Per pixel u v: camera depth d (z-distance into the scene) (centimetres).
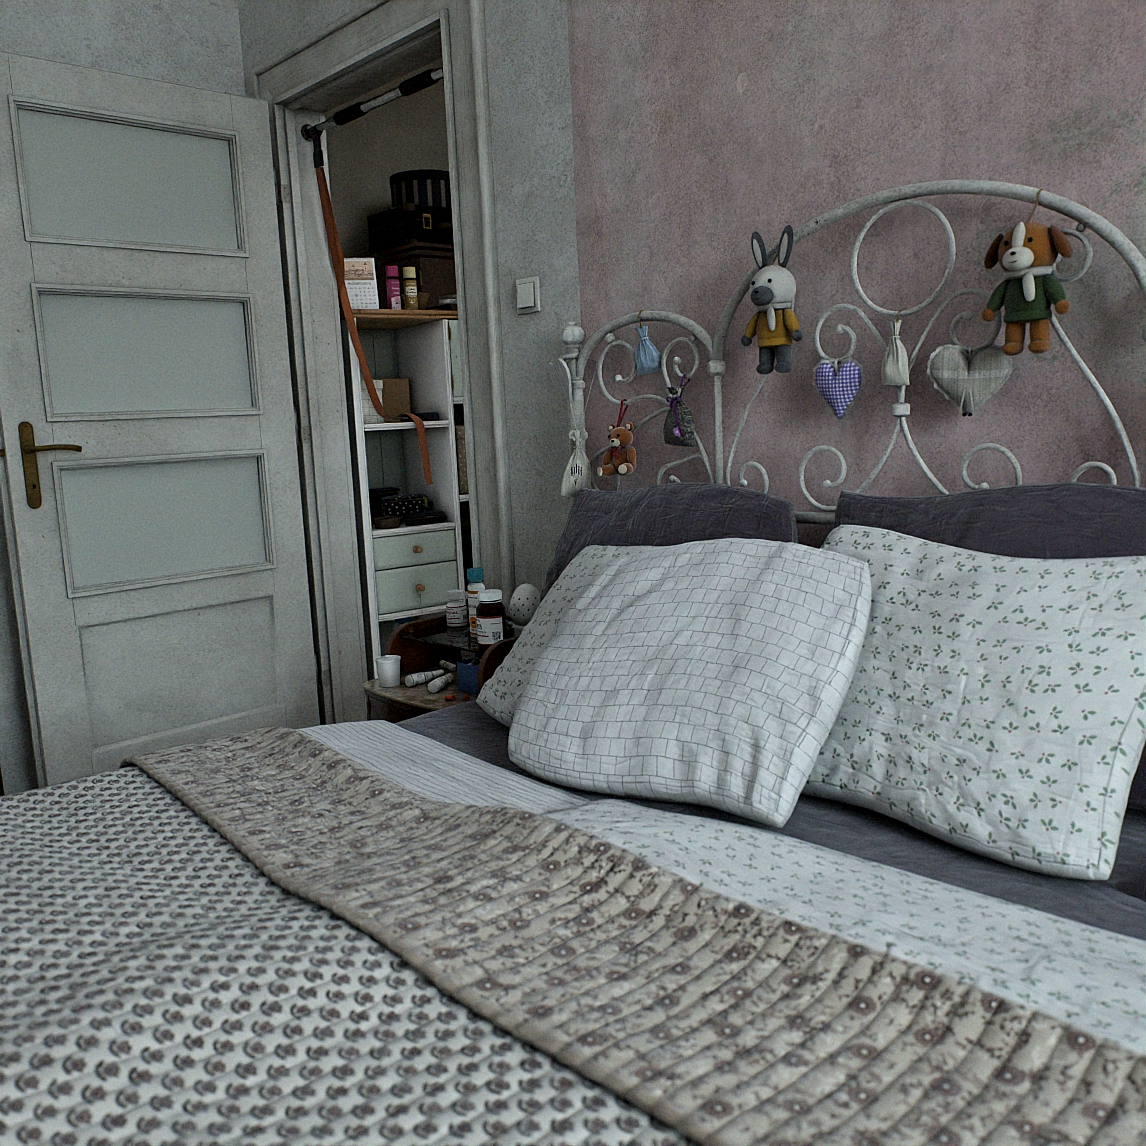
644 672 158.8
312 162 333.0
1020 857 125.5
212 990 96.2
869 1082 81.6
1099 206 158.4
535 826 126.3
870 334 189.0
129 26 314.4
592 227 235.7
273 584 332.8
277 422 329.5
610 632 167.7
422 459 364.1
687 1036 88.8
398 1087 85.2
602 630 169.5
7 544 281.2
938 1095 79.7
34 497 281.3
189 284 306.7
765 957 99.3
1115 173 156.2
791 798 139.4
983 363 168.7
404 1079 86.2
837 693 143.8
